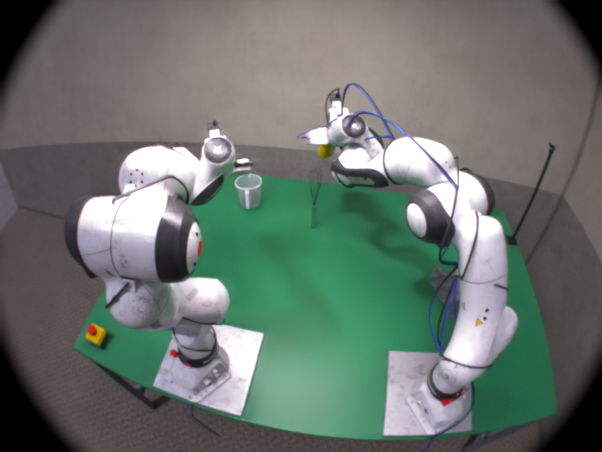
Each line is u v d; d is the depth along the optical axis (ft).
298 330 3.273
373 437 2.303
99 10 3.901
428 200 1.787
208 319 2.063
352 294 3.671
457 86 4.304
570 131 4.101
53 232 7.678
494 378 2.645
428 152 1.877
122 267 1.109
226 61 4.652
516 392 2.432
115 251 1.074
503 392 2.477
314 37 4.237
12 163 7.055
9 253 6.625
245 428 4.342
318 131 3.364
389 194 5.271
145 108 5.372
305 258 4.103
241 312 3.417
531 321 3.178
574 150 4.305
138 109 5.398
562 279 4.688
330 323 3.354
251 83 4.875
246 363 2.875
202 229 4.450
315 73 4.631
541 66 3.568
